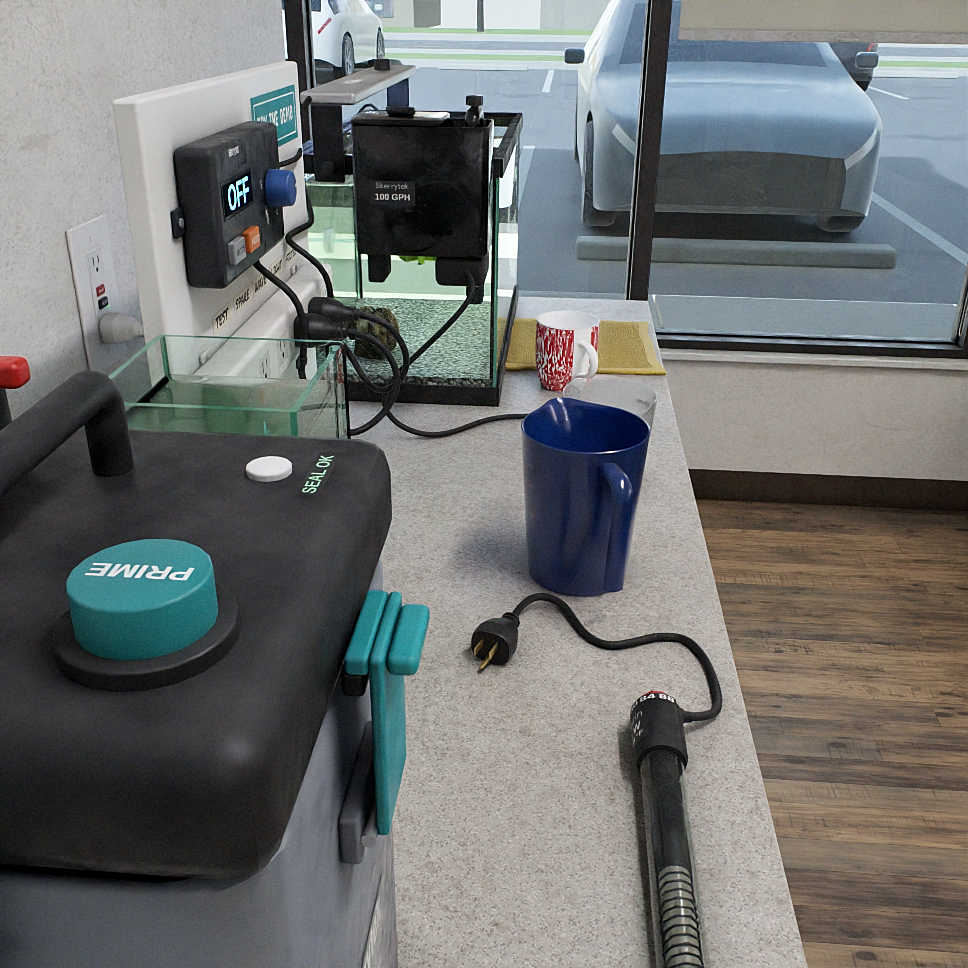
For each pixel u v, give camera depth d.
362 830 0.363
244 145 0.756
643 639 0.823
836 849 1.802
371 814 0.369
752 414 2.923
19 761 0.255
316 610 0.316
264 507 0.368
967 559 2.740
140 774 0.253
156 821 0.257
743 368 2.866
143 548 0.296
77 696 0.268
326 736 0.333
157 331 0.702
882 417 2.895
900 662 2.312
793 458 2.972
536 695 0.765
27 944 0.285
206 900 0.275
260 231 0.807
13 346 0.873
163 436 0.425
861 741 2.065
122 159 0.652
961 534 2.868
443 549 0.964
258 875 0.282
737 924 0.578
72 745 0.256
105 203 1.035
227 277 0.733
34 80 0.888
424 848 0.627
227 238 0.728
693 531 1.002
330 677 0.325
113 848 0.263
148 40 1.123
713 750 0.711
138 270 0.684
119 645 0.271
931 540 2.834
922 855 1.792
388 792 0.358
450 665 0.798
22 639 0.291
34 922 0.281
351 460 0.406
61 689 0.271
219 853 0.261
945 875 1.752
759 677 2.255
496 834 0.638
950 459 2.934
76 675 0.272
